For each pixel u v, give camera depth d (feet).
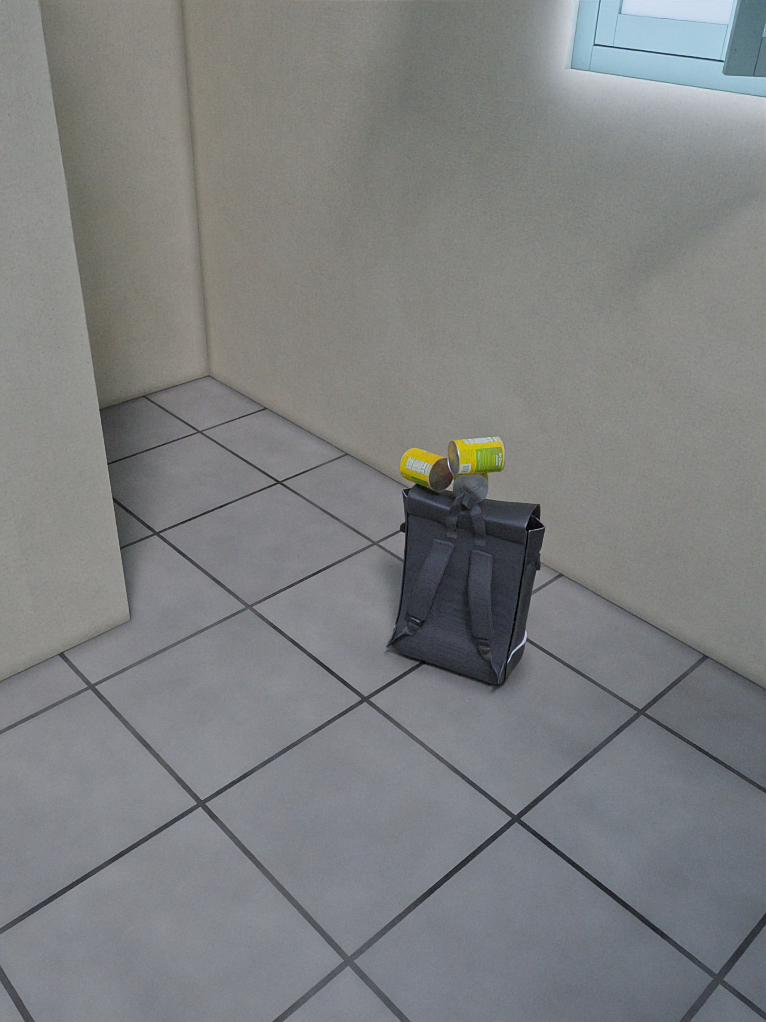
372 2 7.611
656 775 6.391
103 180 9.692
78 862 5.653
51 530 6.700
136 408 10.900
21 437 6.221
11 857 5.667
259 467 9.817
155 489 9.370
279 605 7.845
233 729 6.624
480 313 7.952
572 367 7.428
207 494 9.321
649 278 6.633
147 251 10.398
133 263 10.340
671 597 7.516
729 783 6.352
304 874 5.634
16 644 6.910
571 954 5.249
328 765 6.370
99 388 10.712
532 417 7.936
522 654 7.151
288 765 6.358
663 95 6.079
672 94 6.032
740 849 5.894
